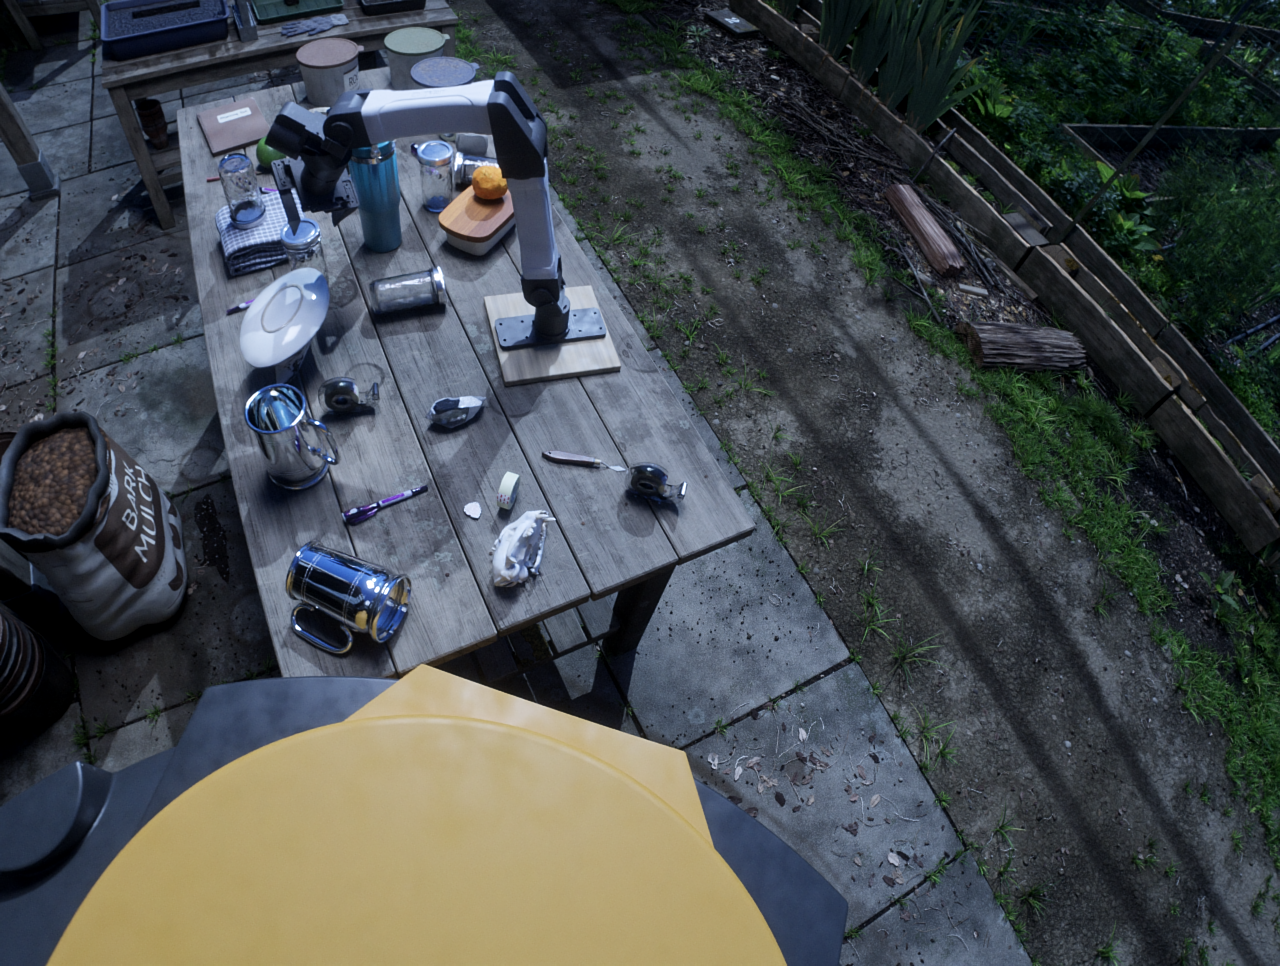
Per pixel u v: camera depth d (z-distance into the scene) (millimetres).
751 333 2490
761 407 2323
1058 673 2019
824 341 2538
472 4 3501
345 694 494
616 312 1333
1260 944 1669
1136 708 2005
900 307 2661
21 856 431
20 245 2132
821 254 2808
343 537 1009
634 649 1823
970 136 3400
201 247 1246
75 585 1322
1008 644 2038
